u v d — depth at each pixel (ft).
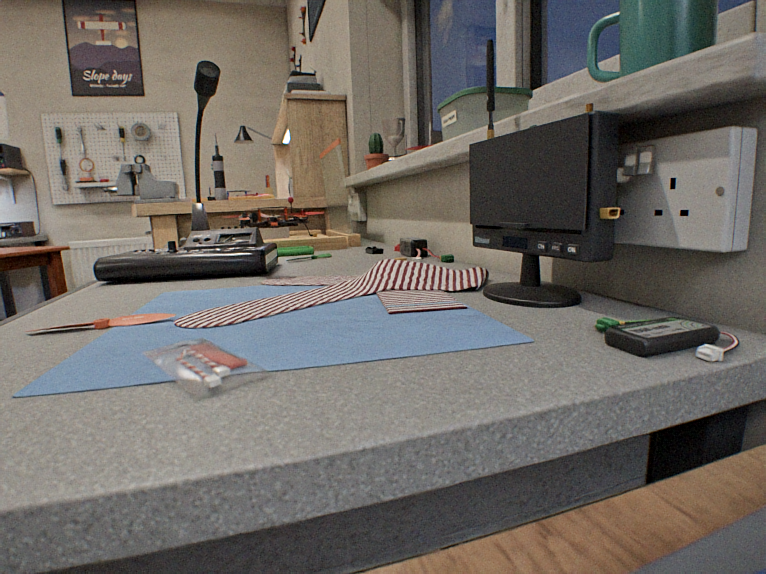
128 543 0.491
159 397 0.732
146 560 0.717
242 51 9.480
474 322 1.125
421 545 0.887
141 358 0.928
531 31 2.529
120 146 9.018
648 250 1.219
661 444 1.006
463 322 1.129
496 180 1.431
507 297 1.327
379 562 0.863
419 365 0.843
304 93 4.523
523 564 0.437
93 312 1.425
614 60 1.838
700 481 0.548
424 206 2.824
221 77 9.446
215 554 0.753
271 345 0.995
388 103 4.537
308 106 4.587
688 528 0.468
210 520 0.517
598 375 0.756
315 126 4.645
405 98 4.527
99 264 1.989
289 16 9.219
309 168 4.702
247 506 0.529
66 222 9.005
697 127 1.039
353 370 0.830
